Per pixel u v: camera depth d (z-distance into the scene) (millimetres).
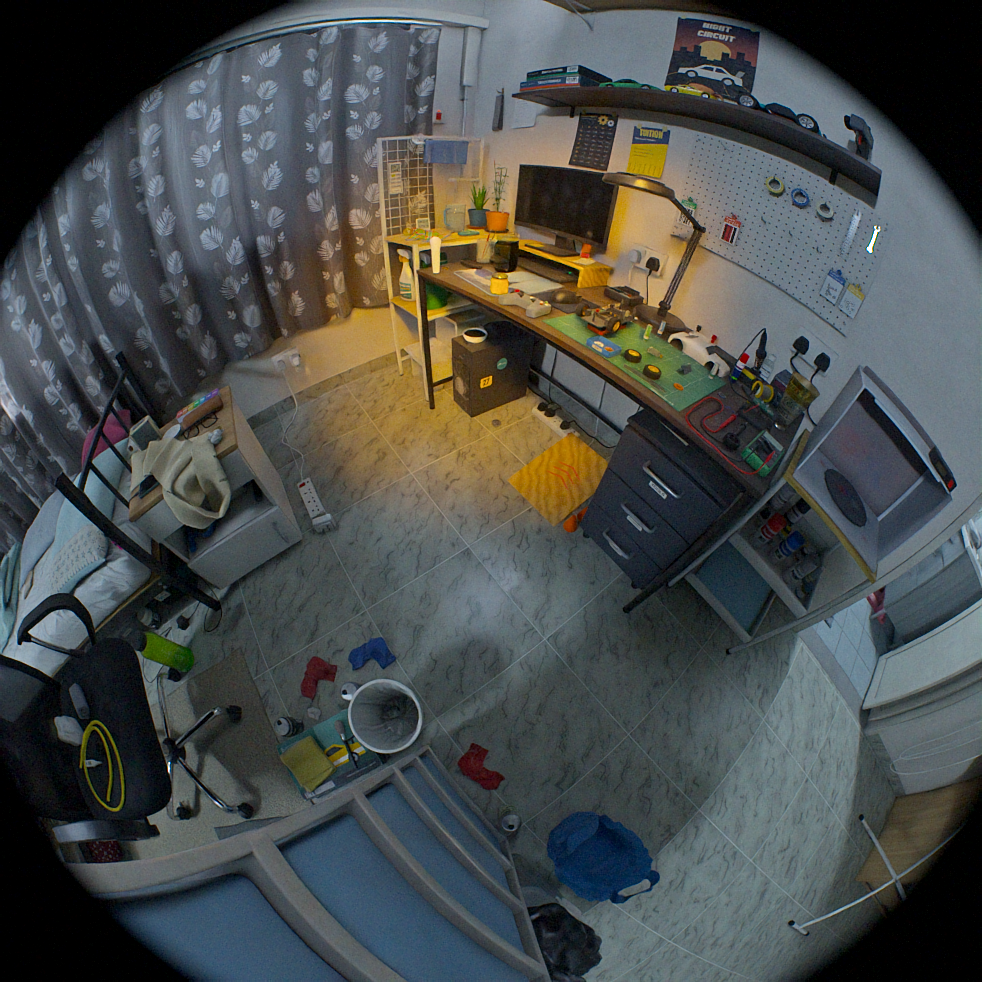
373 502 1337
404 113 673
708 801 739
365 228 1102
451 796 663
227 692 841
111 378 726
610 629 1106
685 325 966
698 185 565
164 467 644
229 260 817
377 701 844
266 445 1494
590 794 791
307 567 1154
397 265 1351
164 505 645
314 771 658
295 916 72
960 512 308
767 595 1066
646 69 288
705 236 681
